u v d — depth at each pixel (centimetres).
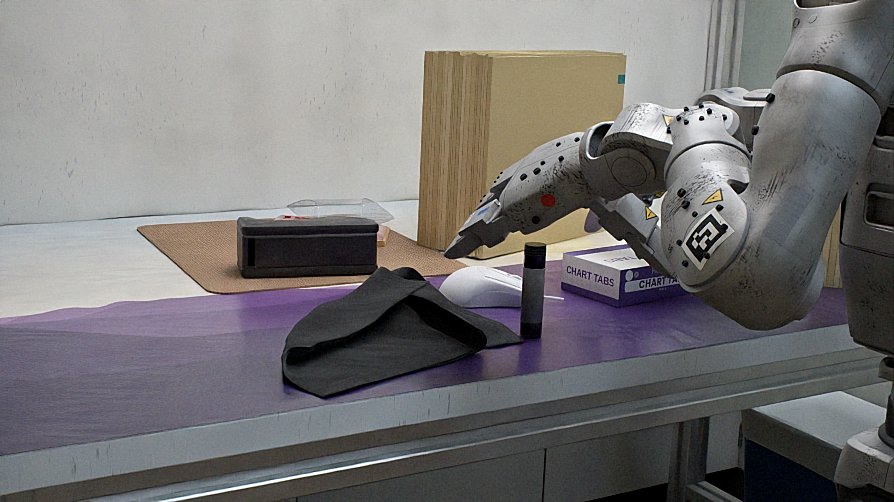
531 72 137.1
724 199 68.7
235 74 157.7
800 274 65.5
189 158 156.5
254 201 162.6
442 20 172.1
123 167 152.9
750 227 65.9
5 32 141.7
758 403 112.1
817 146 65.9
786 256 64.9
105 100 149.6
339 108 166.2
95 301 112.7
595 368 99.4
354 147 168.3
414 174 175.0
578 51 152.7
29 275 121.7
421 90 172.7
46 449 76.8
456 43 174.1
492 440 96.8
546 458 222.2
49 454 76.9
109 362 94.7
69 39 145.3
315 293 118.8
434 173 139.0
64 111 146.8
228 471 84.9
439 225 139.6
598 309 116.7
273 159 162.3
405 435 92.2
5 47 142.0
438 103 137.0
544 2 180.2
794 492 204.8
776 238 64.9
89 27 146.4
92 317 107.3
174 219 153.8
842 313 118.6
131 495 82.7
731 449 247.6
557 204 86.2
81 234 142.5
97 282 119.9
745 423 213.0
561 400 99.5
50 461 77.0
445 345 100.0
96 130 149.6
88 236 141.5
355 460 91.3
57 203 148.8
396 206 169.2
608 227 88.6
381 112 169.5
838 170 66.1
